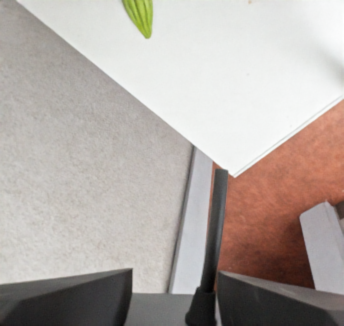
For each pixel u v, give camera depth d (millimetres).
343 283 1290
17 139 596
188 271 676
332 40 348
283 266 2024
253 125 426
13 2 835
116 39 381
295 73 376
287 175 1575
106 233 610
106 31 376
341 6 327
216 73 389
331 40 348
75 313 71
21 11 836
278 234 1847
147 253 650
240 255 2016
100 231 603
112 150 762
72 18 373
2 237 477
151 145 885
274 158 1523
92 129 756
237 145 450
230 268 2115
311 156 1487
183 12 352
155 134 932
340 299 63
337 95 385
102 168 704
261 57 370
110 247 598
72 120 728
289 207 1705
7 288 62
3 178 533
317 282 1388
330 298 63
